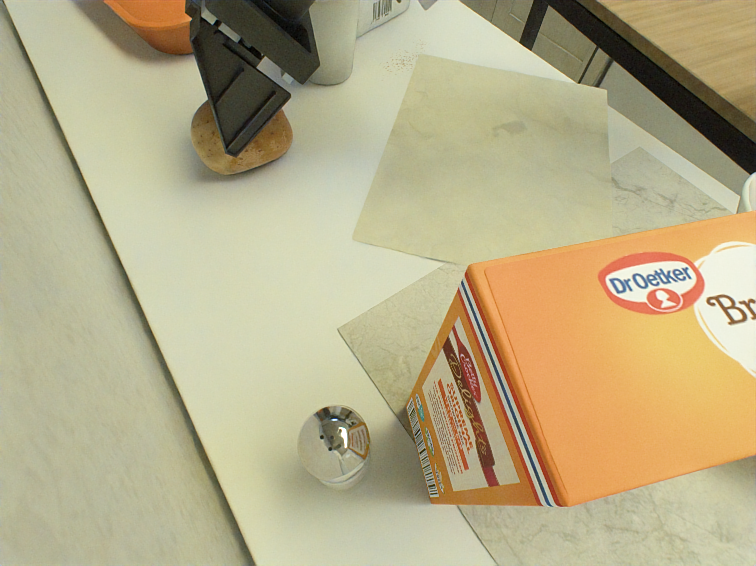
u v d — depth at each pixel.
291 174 0.368
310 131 0.397
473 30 0.494
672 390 0.092
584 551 0.228
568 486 0.082
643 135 0.408
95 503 0.138
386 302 0.303
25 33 0.462
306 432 0.179
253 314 0.297
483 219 0.347
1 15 0.492
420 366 0.279
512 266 0.108
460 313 0.121
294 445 0.254
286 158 0.377
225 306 0.300
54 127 0.419
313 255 0.325
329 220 0.343
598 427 0.088
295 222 0.341
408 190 0.361
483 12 1.562
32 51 0.446
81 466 0.142
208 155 0.328
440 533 0.233
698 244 0.113
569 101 0.431
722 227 0.116
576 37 1.318
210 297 0.303
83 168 0.364
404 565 0.225
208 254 0.322
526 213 0.349
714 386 0.093
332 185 0.363
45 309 0.181
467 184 0.367
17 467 0.114
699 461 0.085
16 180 0.235
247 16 0.231
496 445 0.112
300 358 0.282
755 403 0.091
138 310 0.331
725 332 0.100
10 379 0.132
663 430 0.088
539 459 0.088
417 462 0.251
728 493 0.245
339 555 0.226
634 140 0.404
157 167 0.367
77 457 0.143
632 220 0.349
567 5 0.535
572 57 1.354
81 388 0.173
